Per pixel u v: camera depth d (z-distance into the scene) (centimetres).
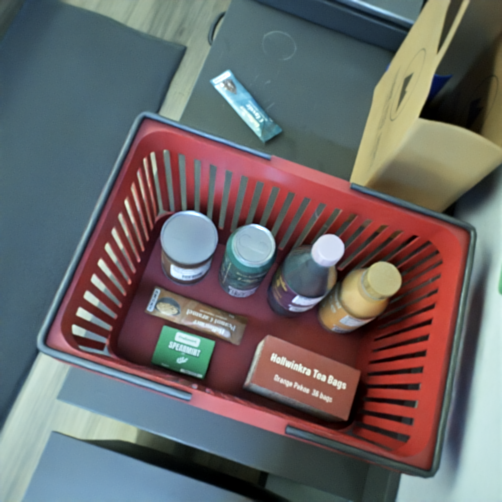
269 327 81.1
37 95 187.0
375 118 92.1
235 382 77.8
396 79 85.6
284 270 69.6
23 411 155.3
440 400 58.3
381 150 77.2
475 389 59.8
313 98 96.0
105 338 77.5
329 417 73.4
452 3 77.7
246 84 94.8
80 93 189.7
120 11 203.9
